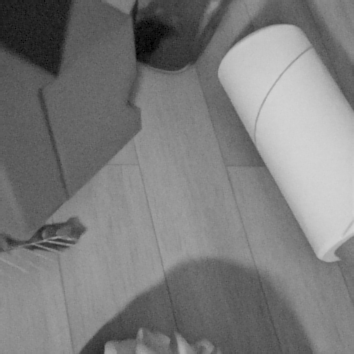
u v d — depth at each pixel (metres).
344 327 0.319
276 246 0.330
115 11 0.057
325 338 0.313
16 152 0.054
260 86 0.334
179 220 0.320
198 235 0.319
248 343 0.299
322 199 0.311
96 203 0.310
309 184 0.316
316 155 0.316
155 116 0.347
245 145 0.357
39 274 0.284
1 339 0.266
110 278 0.294
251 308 0.308
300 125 0.321
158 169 0.331
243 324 0.303
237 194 0.339
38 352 0.268
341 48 0.422
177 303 0.298
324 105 0.324
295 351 0.304
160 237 0.312
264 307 0.311
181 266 0.308
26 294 0.278
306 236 0.327
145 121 0.343
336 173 0.311
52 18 0.057
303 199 0.318
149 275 0.300
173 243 0.313
